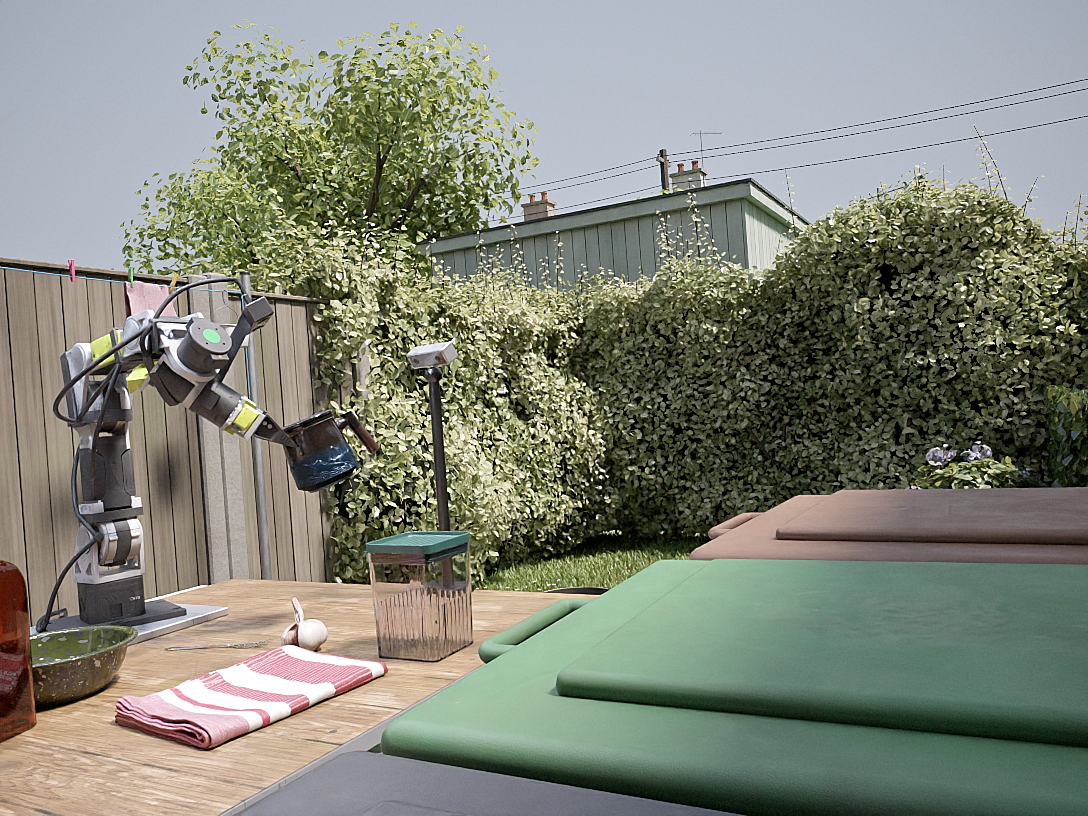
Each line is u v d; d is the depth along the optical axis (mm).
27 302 3062
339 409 4467
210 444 3697
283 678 950
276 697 887
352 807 384
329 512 4363
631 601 737
